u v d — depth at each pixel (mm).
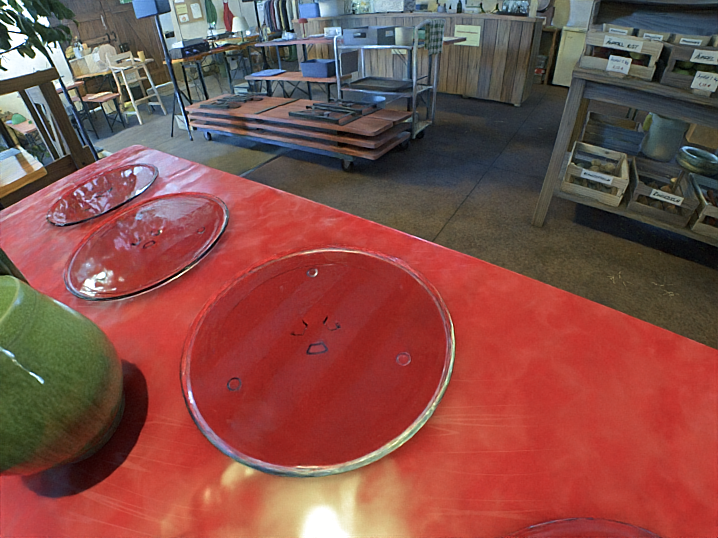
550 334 287
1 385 141
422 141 2661
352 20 3863
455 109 3371
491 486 196
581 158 1876
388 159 2403
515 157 2363
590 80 1162
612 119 2132
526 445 214
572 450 207
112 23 5022
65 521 173
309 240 417
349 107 2313
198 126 2876
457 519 182
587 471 194
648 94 1061
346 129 1971
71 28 4496
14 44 3693
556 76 4235
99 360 206
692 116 1004
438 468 208
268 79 2988
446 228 1697
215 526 181
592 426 218
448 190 2005
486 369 266
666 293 1250
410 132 2445
